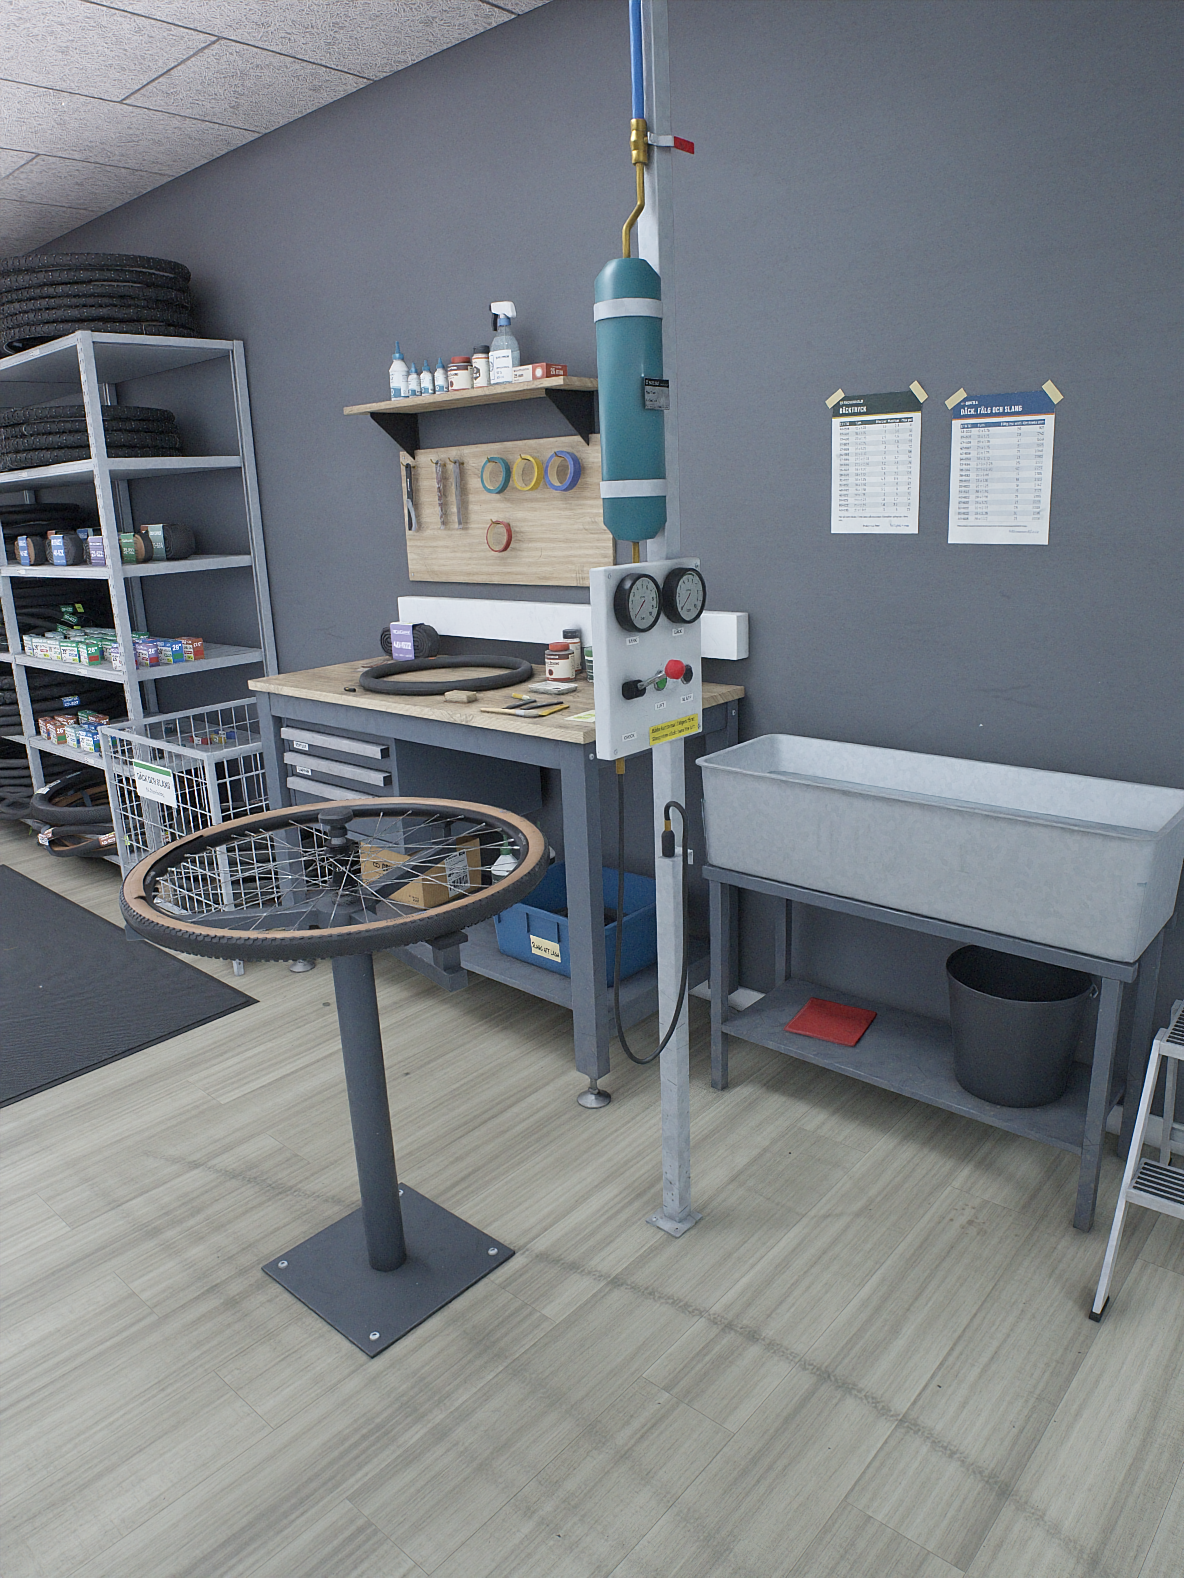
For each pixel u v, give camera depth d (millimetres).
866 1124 2341
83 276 3324
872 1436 1548
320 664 3851
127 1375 1705
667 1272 1915
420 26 2655
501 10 2586
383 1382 1686
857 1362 1689
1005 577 2159
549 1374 1693
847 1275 1886
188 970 3245
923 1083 2169
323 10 2530
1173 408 1881
